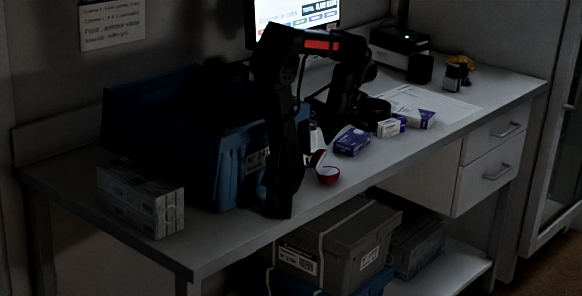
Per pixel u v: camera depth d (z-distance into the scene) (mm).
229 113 2010
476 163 2519
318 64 2744
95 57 2022
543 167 2886
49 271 2051
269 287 2539
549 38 2726
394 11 3022
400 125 2222
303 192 1873
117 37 2050
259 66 1580
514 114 2636
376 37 2768
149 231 1646
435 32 3020
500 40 2851
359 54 1747
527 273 3278
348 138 2103
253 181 1805
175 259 1579
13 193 1947
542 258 3394
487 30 2873
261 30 2208
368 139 2141
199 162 1689
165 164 1763
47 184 1842
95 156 1994
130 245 1668
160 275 2495
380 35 2754
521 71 2832
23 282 2062
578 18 2639
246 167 1762
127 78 2127
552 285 3206
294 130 1677
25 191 1988
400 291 2816
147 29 2126
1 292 2063
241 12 2391
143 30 2111
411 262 2845
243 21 2411
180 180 1739
